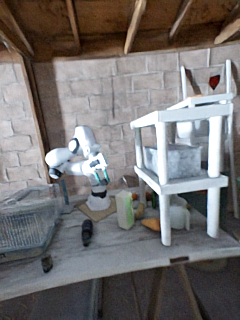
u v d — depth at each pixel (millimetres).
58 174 1009
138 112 1774
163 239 642
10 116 1647
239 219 1858
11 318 1109
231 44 1724
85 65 1614
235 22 1553
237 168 2055
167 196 591
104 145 1815
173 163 628
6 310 1163
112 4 1391
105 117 1749
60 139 1749
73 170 1031
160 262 586
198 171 651
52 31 1541
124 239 708
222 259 1263
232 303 1048
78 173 1033
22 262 650
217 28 1773
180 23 1539
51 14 1407
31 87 1557
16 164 1760
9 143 1704
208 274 1232
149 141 1859
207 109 523
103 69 1640
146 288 1165
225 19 1710
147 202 1049
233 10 1616
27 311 1131
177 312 1015
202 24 1711
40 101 1645
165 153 552
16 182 1802
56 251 683
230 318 977
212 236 663
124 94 1717
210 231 666
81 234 729
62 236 782
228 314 995
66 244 719
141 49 1735
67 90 1649
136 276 1263
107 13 1451
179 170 638
